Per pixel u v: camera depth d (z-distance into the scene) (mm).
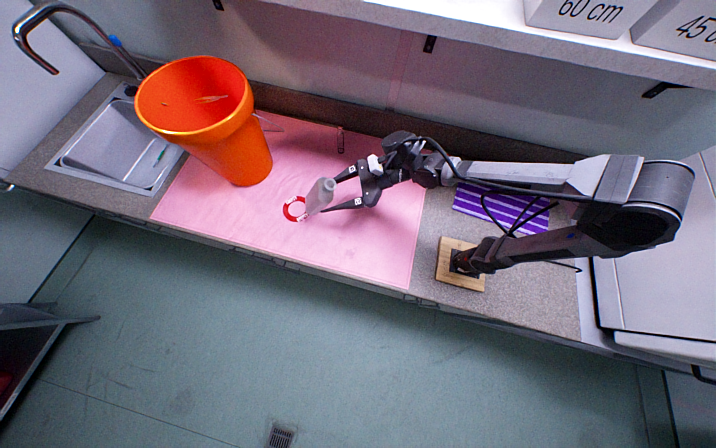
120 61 789
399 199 701
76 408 1218
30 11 491
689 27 250
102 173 828
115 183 691
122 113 842
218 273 1490
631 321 555
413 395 1282
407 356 1351
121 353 1314
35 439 1168
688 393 1155
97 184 690
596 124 580
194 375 1286
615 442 1233
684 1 235
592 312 647
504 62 505
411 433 1221
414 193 710
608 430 1251
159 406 1231
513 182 301
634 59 277
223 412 1230
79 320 1269
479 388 1304
